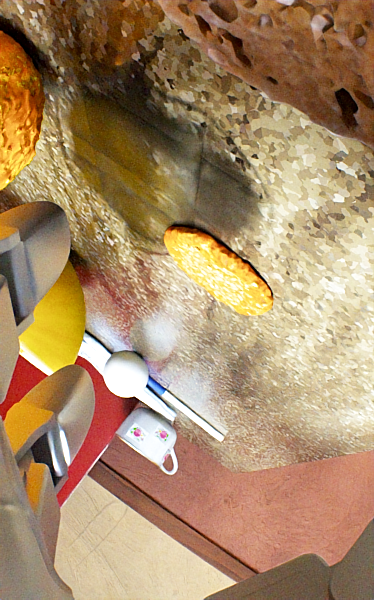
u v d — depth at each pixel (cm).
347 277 21.0
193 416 75.0
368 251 18.6
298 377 34.8
